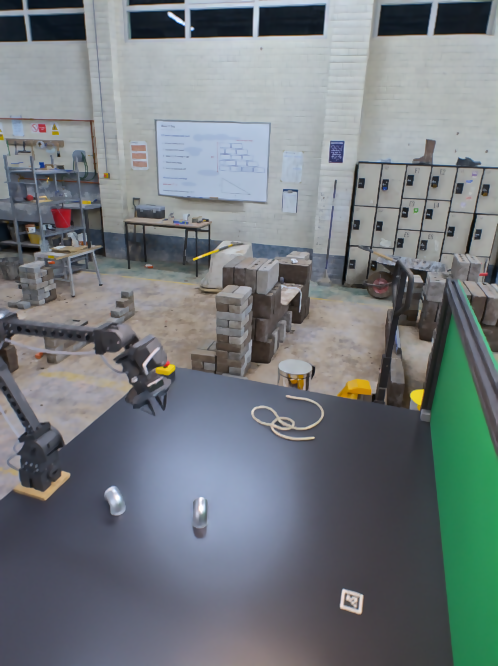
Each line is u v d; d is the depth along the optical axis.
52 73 6.935
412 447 1.703
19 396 1.334
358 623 1.053
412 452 1.674
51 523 1.296
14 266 6.120
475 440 1.077
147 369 1.137
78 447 1.627
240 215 6.944
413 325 5.052
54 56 6.834
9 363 3.638
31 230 5.937
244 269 3.758
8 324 1.224
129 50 6.516
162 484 1.464
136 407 1.163
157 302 5.505
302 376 3.115
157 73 6.527
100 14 6.287
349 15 5.403
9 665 0.940
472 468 1.066
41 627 1.016
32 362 3.870
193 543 1.249
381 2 5.700
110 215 7.341
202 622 1.041
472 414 1.147
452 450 1.329
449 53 5.537
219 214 7.027
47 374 3.679
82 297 5.575
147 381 1.078
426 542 1.283
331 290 6.283
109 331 1.118
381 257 5.899
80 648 0.977
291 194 6.615
